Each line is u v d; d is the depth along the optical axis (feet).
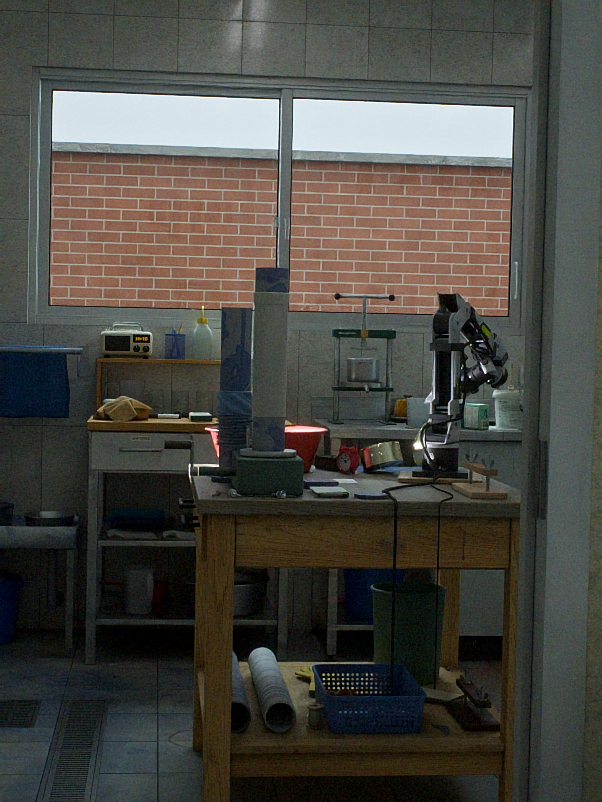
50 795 11.659
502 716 10.746
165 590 17.401
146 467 16.335
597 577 5.923
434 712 11.524
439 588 12.806
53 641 17.590
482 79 18.548
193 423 16.337
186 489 18.375
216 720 10.405
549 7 5.949
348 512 10.358
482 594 16.815
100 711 14.330
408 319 18.698
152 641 17.722
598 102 5.817
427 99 18.606
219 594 10.370
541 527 5.955
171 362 17.851
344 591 18.636
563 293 5.835
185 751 12.993
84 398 18.197
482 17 18.515
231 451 11.465
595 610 5.928
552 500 5.865
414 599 12.344
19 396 17.366
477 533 10.578
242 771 10.500
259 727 10.958
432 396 12.128
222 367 11.496
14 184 18.001
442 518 10.547
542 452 5.907
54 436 18.178
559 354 5.843
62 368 17.406
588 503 5.885
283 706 11.418
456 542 10.565
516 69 18.586
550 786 5.913
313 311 18.581
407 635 12.374
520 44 18.578
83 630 18.290
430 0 18.437
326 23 18.315
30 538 17.061
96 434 16.263
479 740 10.731
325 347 18.482
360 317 18.633
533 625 6.052
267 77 18.347
